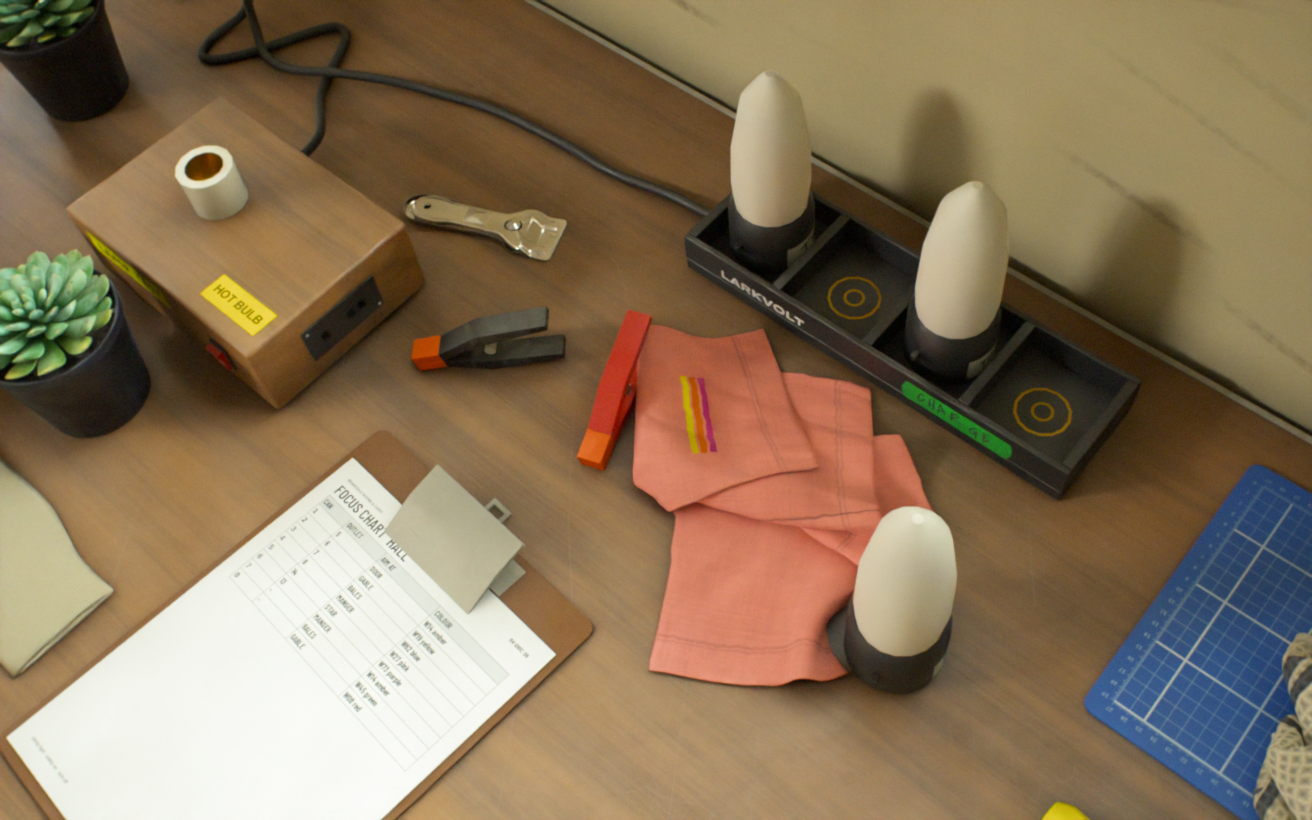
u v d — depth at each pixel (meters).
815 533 0.859
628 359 0.905
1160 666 0.803
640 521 0.885
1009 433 0.861
